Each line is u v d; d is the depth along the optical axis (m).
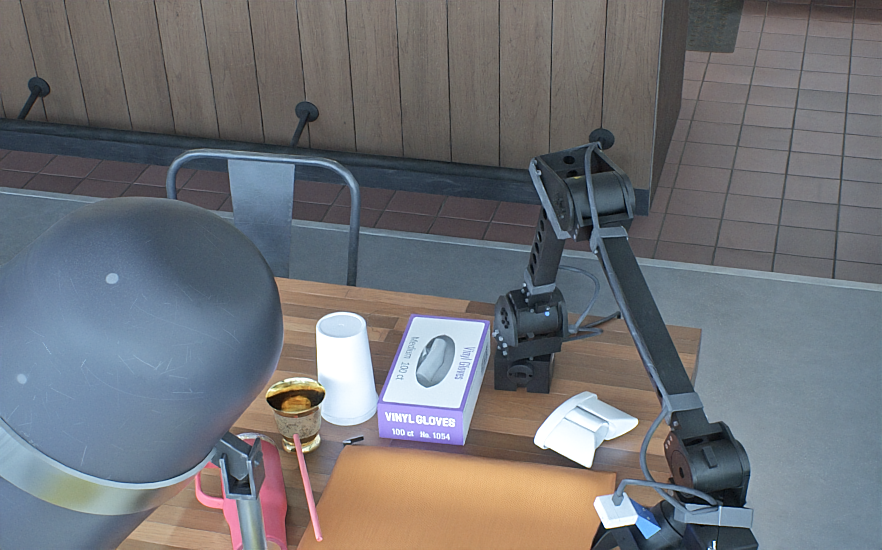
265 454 1.940
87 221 1.239
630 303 1.632
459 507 1.943
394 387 2.073
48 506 1.280
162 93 4.202
